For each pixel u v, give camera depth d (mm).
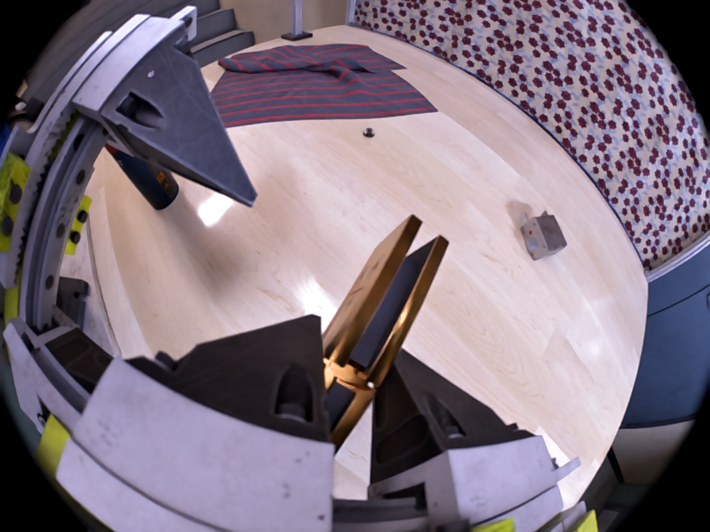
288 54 352
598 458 136
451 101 351
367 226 237
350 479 151
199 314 191
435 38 409
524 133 353
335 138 280
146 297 188
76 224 56
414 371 78
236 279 206
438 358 197
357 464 157
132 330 173
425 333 205
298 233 228
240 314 196
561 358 202
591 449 147
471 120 334
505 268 236
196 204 231
